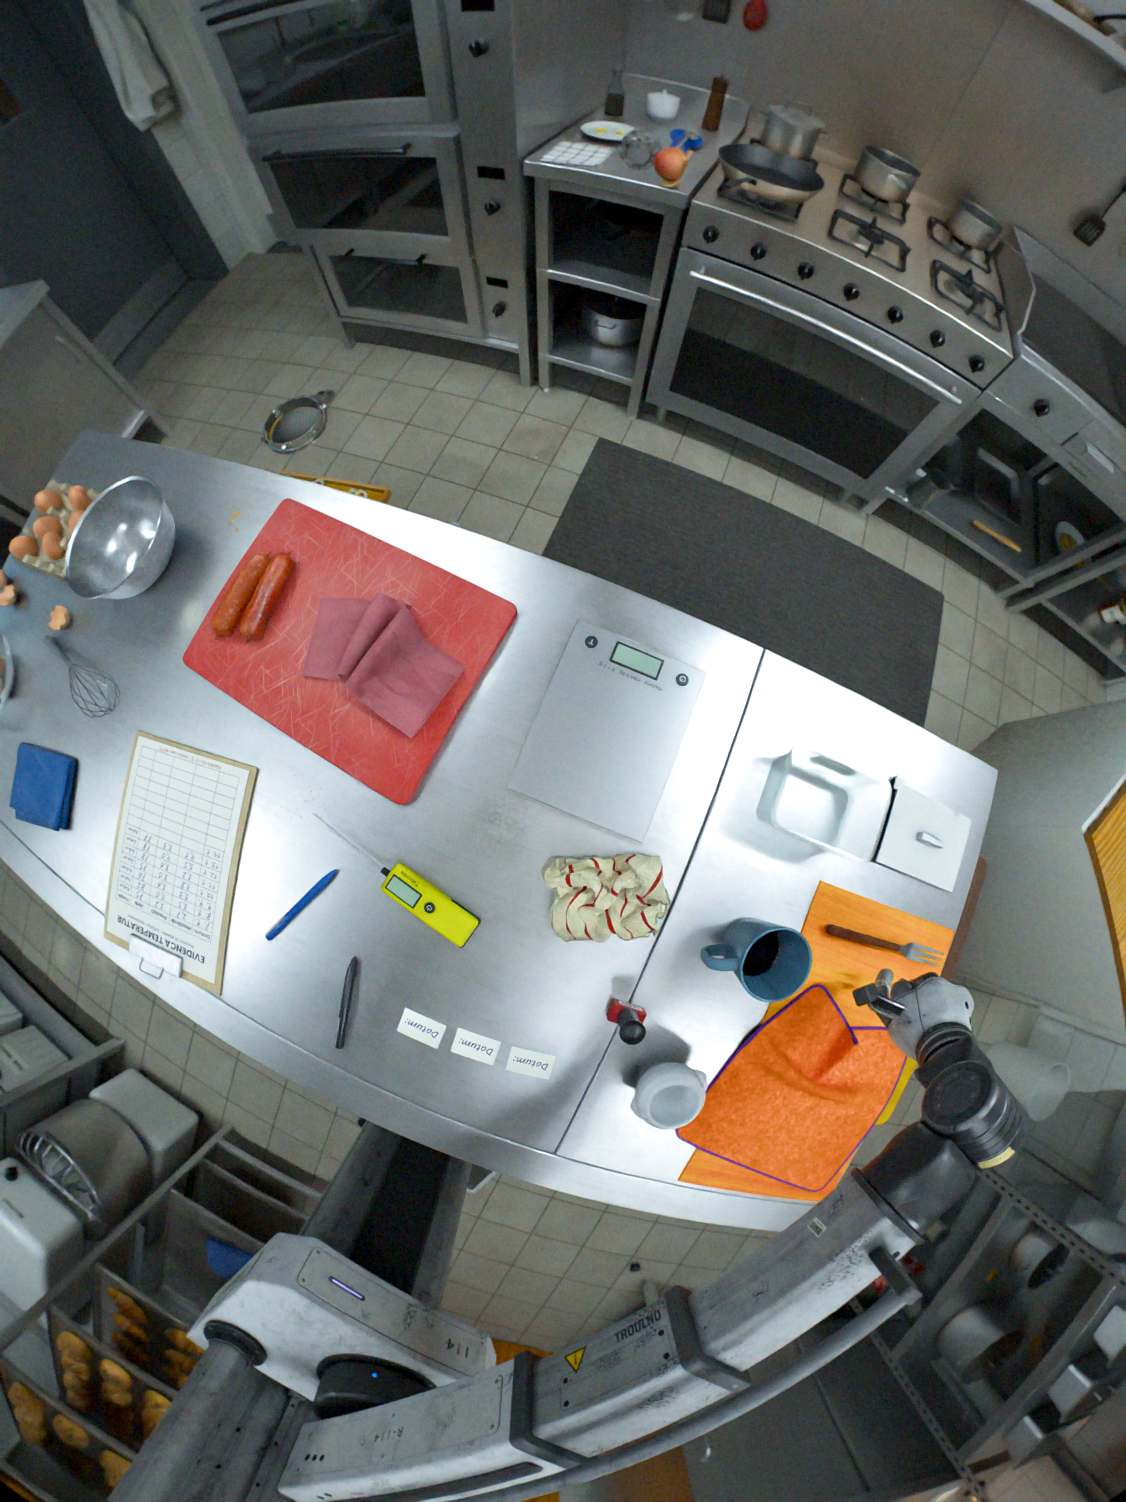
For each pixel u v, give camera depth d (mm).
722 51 640
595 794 554
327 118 655
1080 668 1601
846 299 850
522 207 899
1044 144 477
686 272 974
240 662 563
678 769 577
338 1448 180
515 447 1617
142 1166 895
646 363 1357
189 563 594
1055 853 812
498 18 411
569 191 848
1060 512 1484
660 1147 512
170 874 531
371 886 547
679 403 1456
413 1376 293
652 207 836
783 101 734
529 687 584
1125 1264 424
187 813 543
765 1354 198
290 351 1675
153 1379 357
